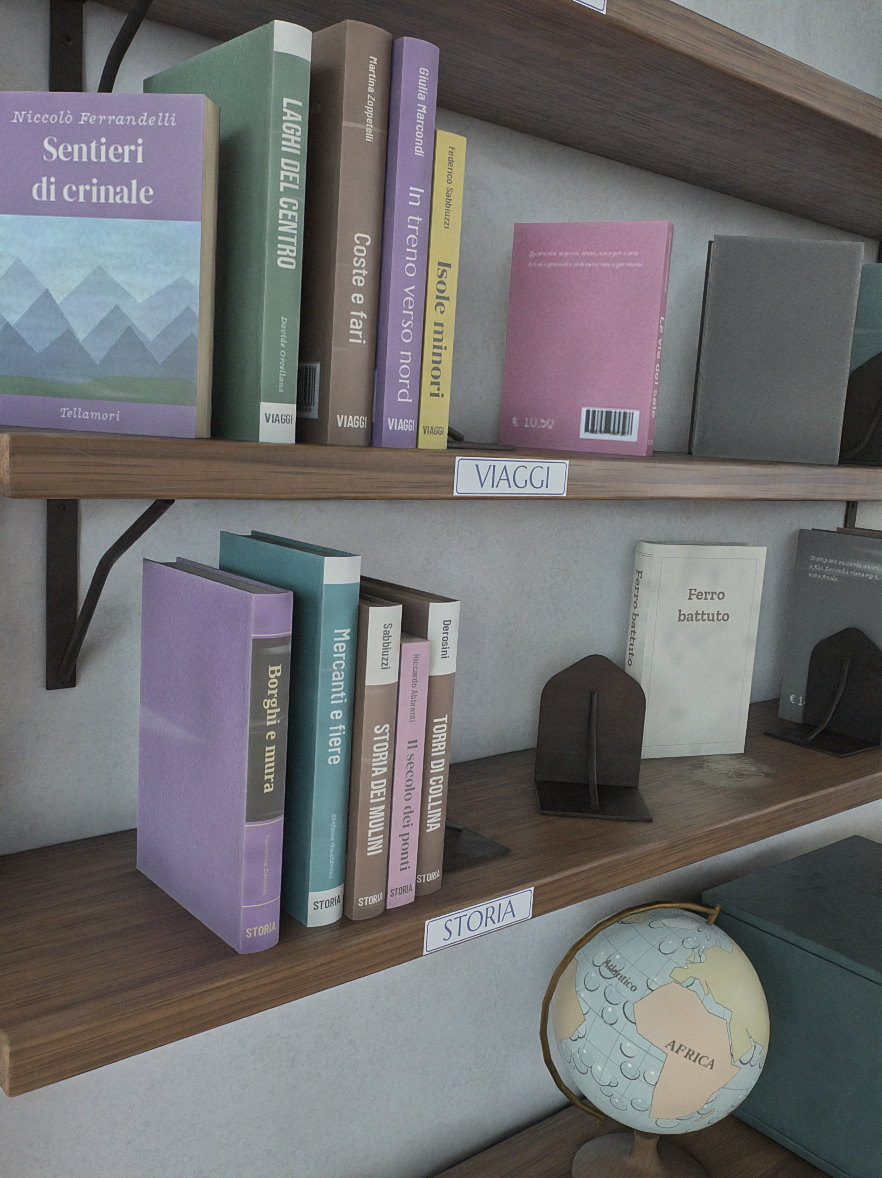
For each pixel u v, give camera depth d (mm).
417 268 677
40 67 733
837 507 1473
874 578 1241
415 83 654
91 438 544
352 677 709
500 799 989
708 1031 1015
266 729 661
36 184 598
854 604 1262
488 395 1038
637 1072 1018
